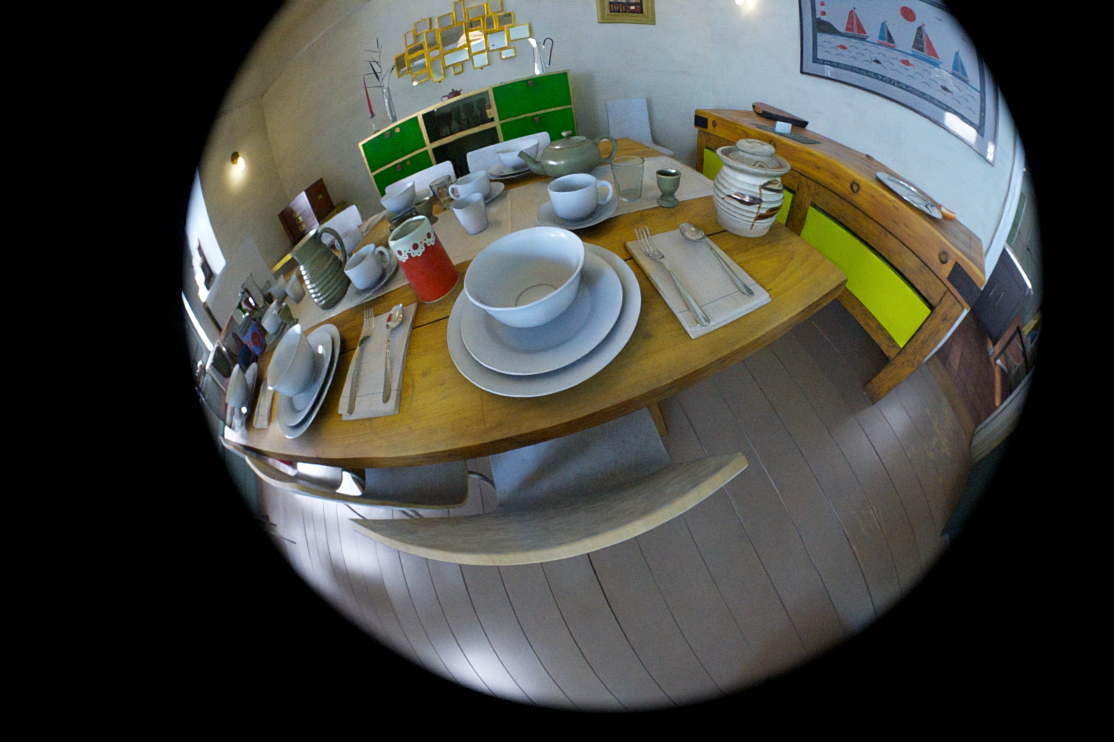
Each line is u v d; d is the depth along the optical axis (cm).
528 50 140.8
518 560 9.0
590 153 61.6
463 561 8.2
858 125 89.5
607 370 27.2
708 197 54.4
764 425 81.8
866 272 72.5
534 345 28.7
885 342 66.3
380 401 23.2
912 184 66.5
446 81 133.4
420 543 8.6
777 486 63.0
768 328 28.8
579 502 29.8
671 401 95.6
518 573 46.9
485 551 9.3
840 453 63.5
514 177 72.7
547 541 11.1
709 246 38.2
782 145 95.6
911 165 65.7
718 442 80.7
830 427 73.1
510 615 31.5
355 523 7.1
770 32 109.2
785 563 38.9
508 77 150.0
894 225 54.9
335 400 22.5
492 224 53.8
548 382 24.3
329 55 61.7
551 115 149.8
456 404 24.5
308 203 103.7
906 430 55.2
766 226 40.5
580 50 152.2
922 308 47.5
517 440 22.9
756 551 46.7
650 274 36.4
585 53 154.8
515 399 25.1
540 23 128.6
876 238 65.2
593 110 188.1
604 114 192.9
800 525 48.6
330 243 67.2
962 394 43.8
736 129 120.0
